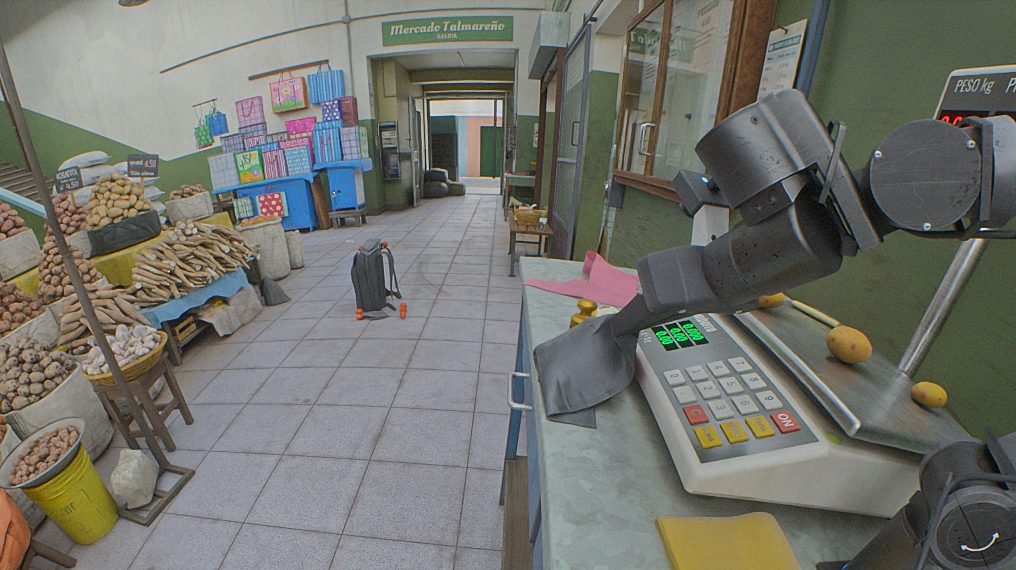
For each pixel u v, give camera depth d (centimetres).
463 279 340.7
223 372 235.5
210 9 379.3
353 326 270.1
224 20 397.0
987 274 22.0
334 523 146.5
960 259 19.5
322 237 534.8
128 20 371.9
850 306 47.1
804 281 17.6
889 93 26.4
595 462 36.3
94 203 210.3
